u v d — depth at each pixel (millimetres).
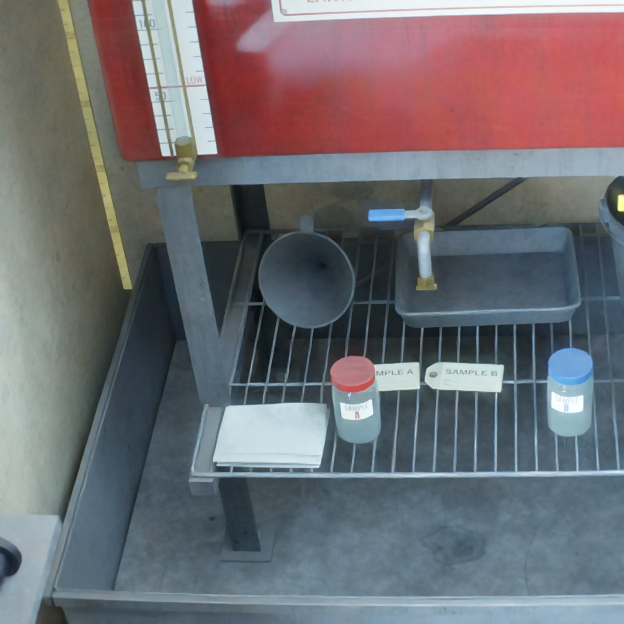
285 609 2038
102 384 2666
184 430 2678
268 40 1751
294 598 2037
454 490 2485
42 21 2326
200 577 2391
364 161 1869
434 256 2409
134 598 2066
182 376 2798
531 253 2388
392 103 1794
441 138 1820
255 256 2470
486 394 2665
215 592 2362
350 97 1794
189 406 2728
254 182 1909
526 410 2620
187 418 2703
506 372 2706
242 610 2051
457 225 2478
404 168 1869
